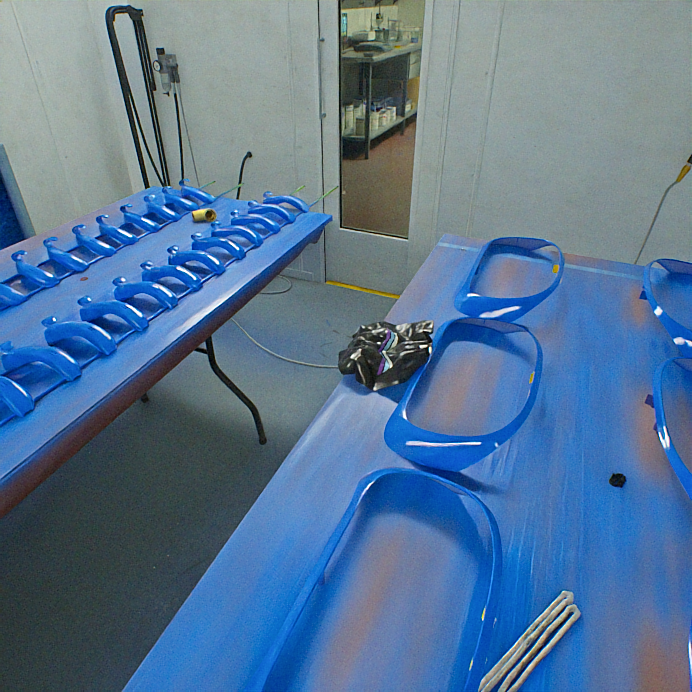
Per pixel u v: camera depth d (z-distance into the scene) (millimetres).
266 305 2731
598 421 902
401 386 985
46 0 2297
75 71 2502
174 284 1334
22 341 1119
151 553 1526
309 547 700
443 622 616
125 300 1266
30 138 2373
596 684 560
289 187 2703
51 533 1584
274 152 2632
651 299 1138
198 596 644
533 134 2085
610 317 1189
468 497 768
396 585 655
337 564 679
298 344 2427
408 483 791
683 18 1714
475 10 1948
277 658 555
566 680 564
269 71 2418
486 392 969
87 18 2497
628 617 620
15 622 1360
